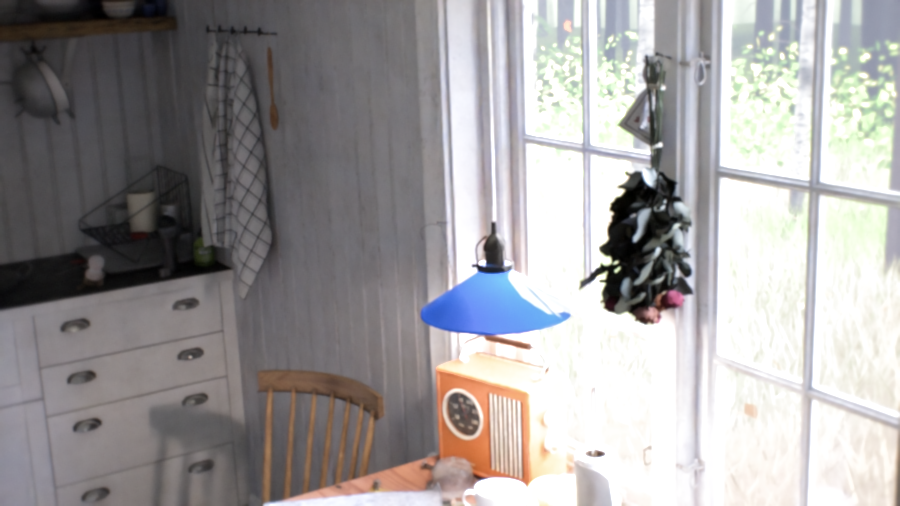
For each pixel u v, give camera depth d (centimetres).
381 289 294.2
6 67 389.4
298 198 328.3
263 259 341.4
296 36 312.4
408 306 283.4
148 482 379.5
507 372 248.8
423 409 285.3
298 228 331.6
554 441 243.3
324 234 317.4
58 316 353.7
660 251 205.0
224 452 392.5
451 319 203.2
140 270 383.5
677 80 204.7
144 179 422.1
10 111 392.7
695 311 215.6
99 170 412.6
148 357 371.7
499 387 242.2
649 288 202.8
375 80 279.2
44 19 393.2
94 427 363.7
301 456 357.1
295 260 337.1
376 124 282.3
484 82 254.9
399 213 279.8
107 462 370.6
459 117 254.4
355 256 303.5
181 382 379.4
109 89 409.3
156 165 423.4
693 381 218.7
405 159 273.1
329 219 313.7
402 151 273.7
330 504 242.4
